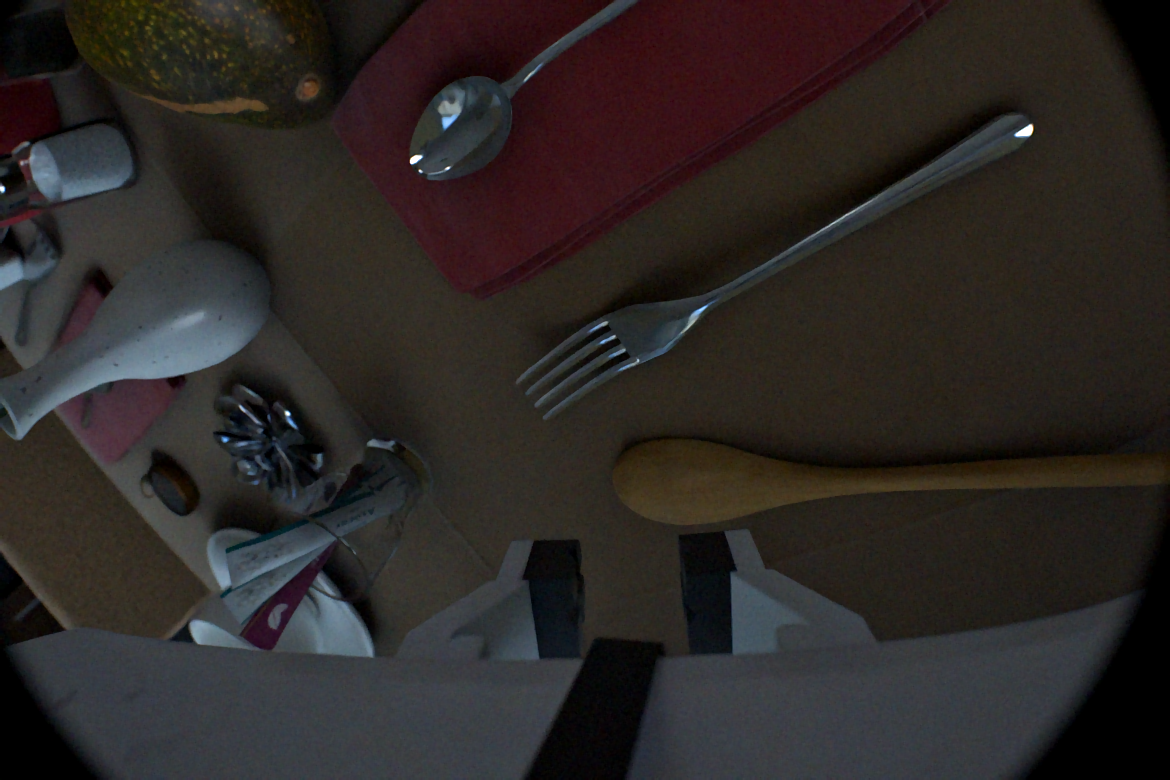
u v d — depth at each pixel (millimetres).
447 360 262
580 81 174
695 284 204
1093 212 149
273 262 272
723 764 50
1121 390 167
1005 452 192
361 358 281
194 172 263
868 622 249
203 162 258
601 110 176
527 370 229
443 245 220
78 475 529
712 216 191
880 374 196
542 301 230
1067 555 200
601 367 235
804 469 218
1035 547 203
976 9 138
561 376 244
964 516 209
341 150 229
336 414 308
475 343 252
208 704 63
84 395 363
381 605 390
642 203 194
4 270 343
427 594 362
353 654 413
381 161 212
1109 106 134
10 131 254
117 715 60
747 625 95
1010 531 204
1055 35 133
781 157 175
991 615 225
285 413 308
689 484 231
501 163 196
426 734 58
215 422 357
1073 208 151
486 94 182
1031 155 149
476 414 272
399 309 258
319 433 321
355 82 200
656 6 157
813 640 75
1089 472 171
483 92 182
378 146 209
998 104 147
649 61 165
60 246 336
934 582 227
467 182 204
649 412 237
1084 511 189
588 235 206
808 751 50
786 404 214
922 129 158
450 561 335
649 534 269
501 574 105
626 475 245
